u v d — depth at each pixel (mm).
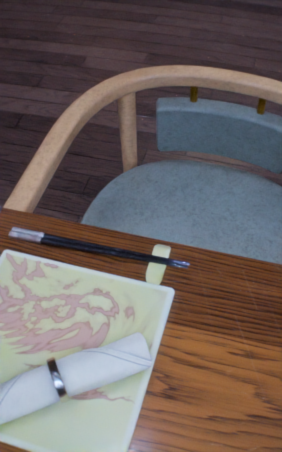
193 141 1100
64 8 2543
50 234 629
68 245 616
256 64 2187
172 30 2374
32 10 2543
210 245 1012
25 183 815
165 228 1041
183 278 596
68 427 475
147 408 500
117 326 544
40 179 823
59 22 2452
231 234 1029
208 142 1093
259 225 1042
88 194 1713
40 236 628
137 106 2004
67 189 1729
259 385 512
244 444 474
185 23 2417
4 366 515
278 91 965
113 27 2401
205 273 600
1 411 455
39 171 832
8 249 626
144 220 1054
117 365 482
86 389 480
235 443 475
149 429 486
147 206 1078
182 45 2286
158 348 541
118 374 484
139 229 1040
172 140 1102
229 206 1075
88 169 1787
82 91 2074
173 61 2203
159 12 2490
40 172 830
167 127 1072
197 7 2523
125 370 485
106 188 1121
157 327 543
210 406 500
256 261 610
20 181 820
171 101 1049
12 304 562
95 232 641
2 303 563
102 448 463
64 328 543
